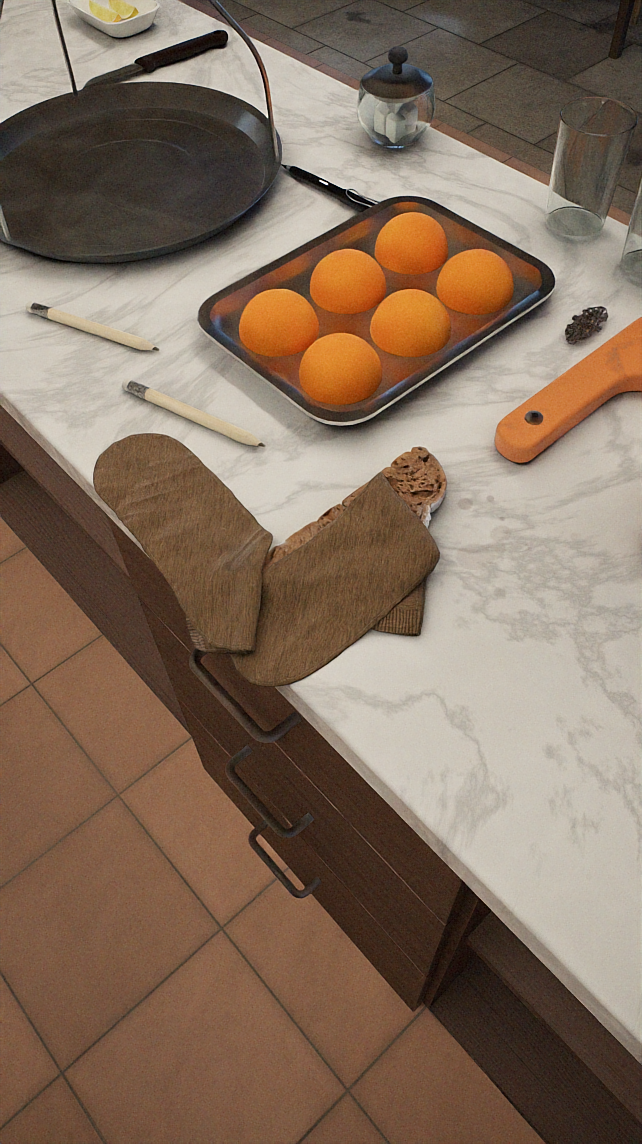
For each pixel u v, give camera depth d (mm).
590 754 546
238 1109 1216
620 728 556
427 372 727
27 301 835
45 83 1098
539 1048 1155
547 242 867
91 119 1033
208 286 841
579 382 714
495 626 603
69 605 1729
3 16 1221
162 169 962
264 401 744
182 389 756
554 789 533
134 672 1635
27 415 743
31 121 1011
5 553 1812
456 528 656
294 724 730
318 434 718
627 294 815
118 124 1024
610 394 722
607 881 500
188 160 971
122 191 938
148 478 692
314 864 1117
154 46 1151
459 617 609
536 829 519
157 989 1310
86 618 1710
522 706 567
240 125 1008
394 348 763
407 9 3310
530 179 935
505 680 578
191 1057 1255
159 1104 1222
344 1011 1285
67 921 1372
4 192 944
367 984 1305
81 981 1320
